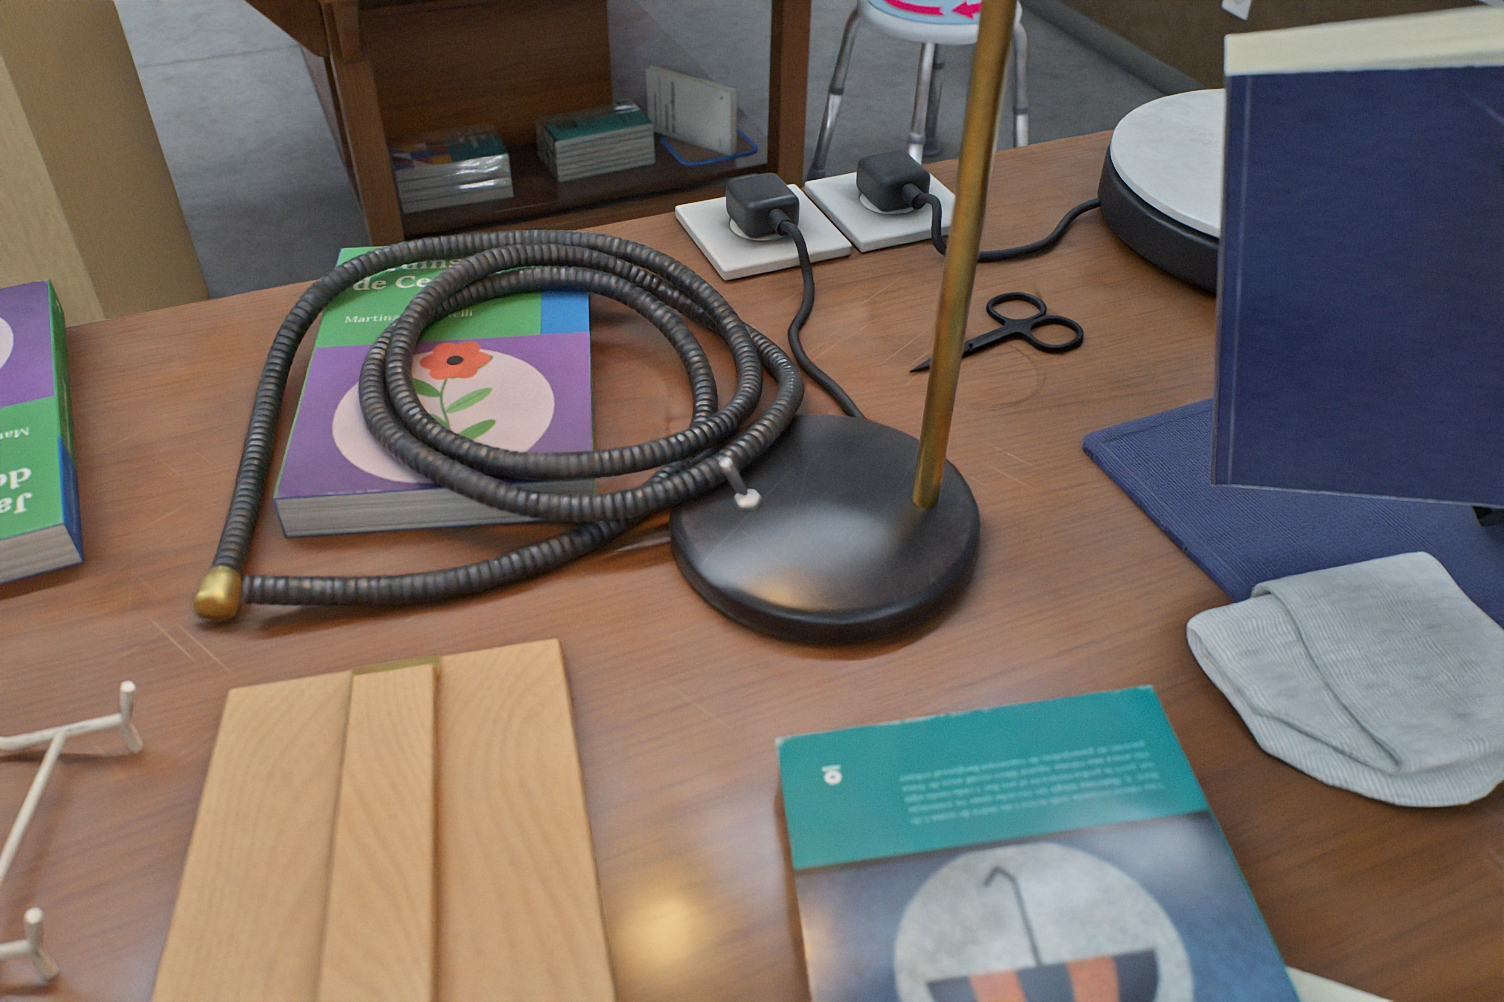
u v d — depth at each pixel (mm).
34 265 1429
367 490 535
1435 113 372
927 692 486
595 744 465
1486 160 376
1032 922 376
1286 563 539
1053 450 602
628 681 488
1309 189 403
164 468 582
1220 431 482
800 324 674
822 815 415
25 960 396
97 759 456
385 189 2135
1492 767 451
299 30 1932
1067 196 800
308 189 2627
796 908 415
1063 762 422
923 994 362
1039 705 442
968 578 529
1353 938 409
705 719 474
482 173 2303
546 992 340
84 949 399
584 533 535
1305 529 556
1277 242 420
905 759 430
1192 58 2955
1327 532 555
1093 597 527
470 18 2323
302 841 396
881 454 568
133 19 3347
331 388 591
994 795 414
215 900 375
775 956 402
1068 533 557
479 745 436
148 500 564
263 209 2558
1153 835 395
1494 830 442
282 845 395
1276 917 415
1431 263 405
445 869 383
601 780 453
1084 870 388
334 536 548
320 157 2740
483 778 420
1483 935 411
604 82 2510
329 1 1758
